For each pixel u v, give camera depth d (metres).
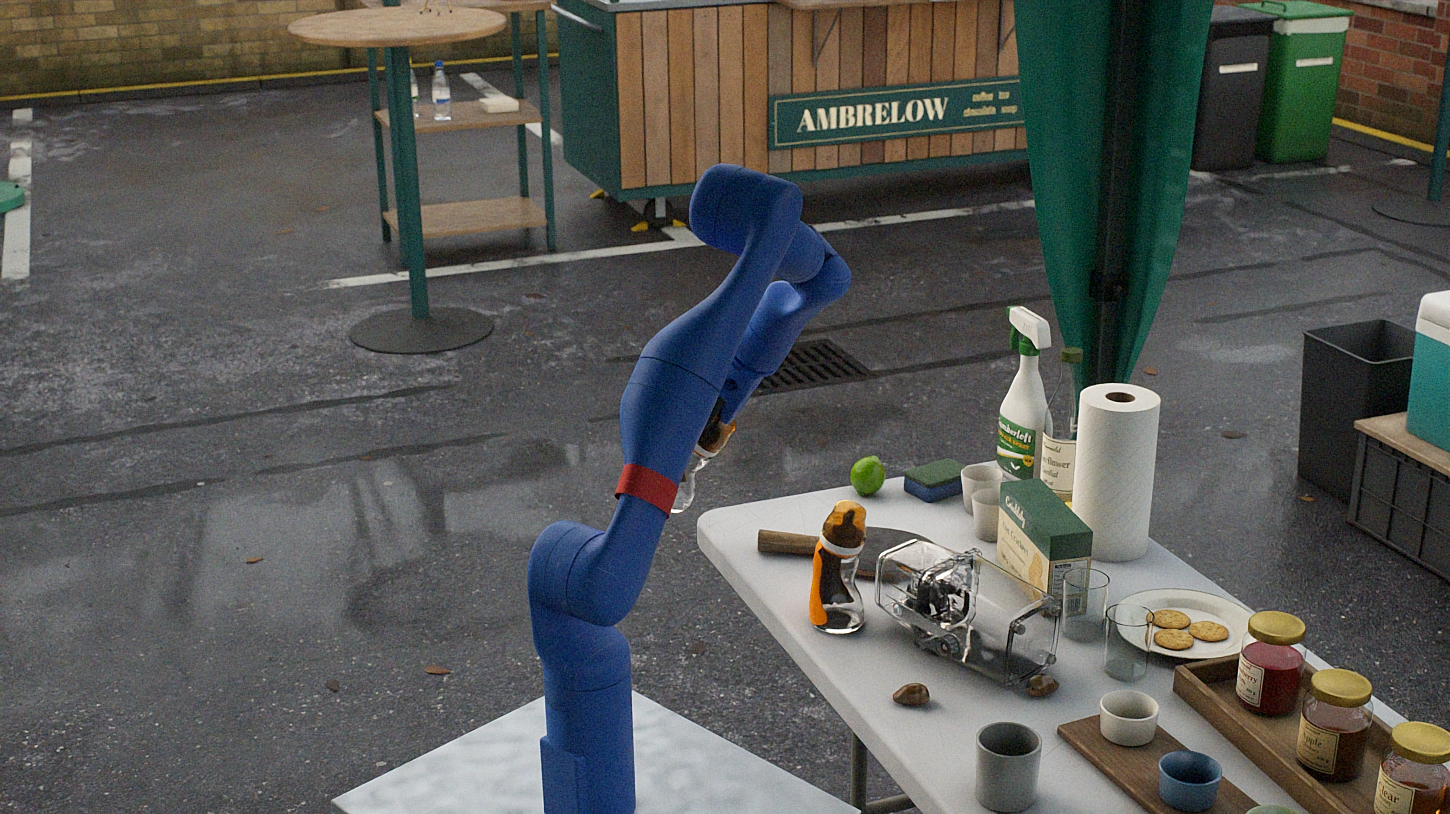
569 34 6.952
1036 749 1.819
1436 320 3.888
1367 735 1.951
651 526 1.712
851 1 6.352
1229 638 2.181
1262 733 1.967
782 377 5.239
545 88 6.328
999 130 7.138
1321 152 7.847
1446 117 6.808
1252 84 7.562
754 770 1.896
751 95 6.678
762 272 1.770
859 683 2.098
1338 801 1.790
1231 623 2.211
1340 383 4.257
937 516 2.547
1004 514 2.365
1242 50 7.475
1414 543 3.995
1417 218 6.831
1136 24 2.649
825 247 2.094
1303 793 1.834
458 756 1.927
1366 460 4.113
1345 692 1.845
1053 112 2.716
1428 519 3.940
